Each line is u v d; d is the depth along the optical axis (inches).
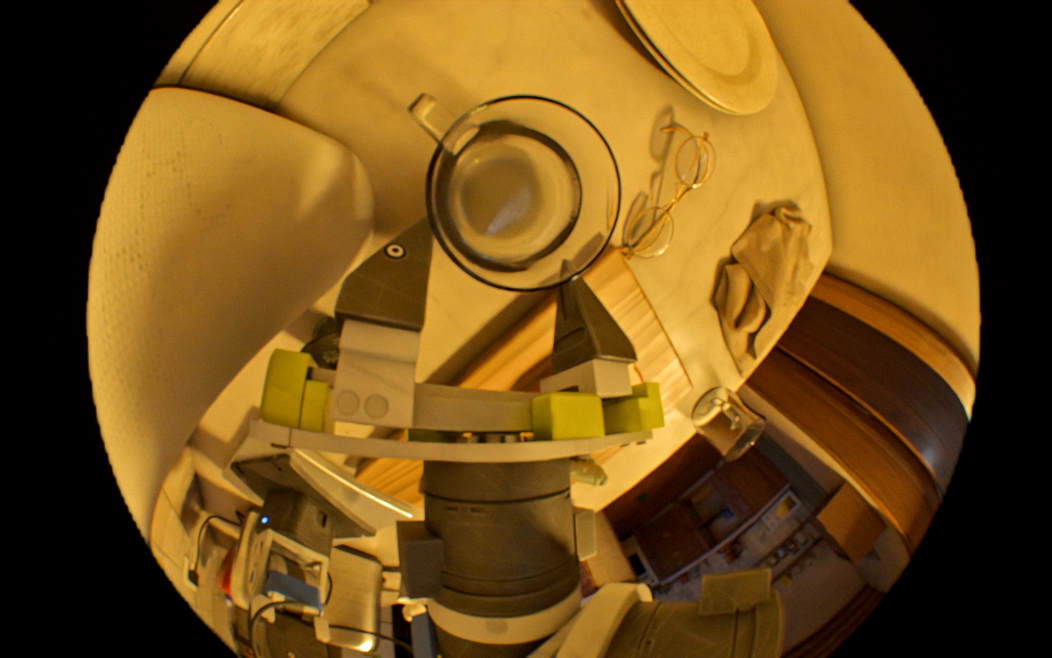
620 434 4.41
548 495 2.79
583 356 4.49
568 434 3.24
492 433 3.50
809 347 40.68
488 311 7.96
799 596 41.01
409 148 5.61
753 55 5.23
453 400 3.18
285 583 4.18
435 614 2.04
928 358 5.07
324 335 6.11
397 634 126.11
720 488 97.06
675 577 82.51
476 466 2.71
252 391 6.74
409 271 3.20
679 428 13.67
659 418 4.66
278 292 2.57
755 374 49.24
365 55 4.13
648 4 4.09
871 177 5.98
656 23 4.39
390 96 4.88
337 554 10.69
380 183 5.77
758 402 53.94
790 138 7.86
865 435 23.03
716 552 84.30
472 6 4.16
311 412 2.42
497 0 4.19
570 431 3.27
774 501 73.81
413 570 2.11
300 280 3.13
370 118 4.99
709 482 102.90
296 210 2.61
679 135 6.99
